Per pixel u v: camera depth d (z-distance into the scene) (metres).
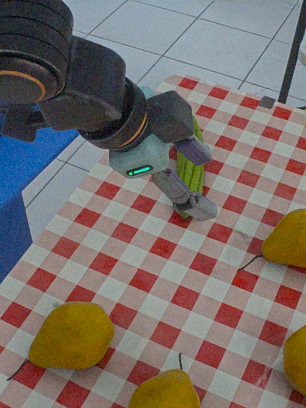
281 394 0.533
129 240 0.657
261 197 0.705
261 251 0.631
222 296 0.608
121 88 0.318
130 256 0.642
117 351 0.562
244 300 0.604
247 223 0.677
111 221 0.676
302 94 2.066
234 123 0.799
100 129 0.334
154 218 0.680
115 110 0.310
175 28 2.355
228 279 0.622
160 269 0.630
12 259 1.013
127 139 0.340
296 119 0.809
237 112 0.816
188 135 0.358
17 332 0.574
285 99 1.561
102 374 0.545
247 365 0.554
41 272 0.625
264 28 2.374
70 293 0.607
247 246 0.653
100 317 0.527
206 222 0.677
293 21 2.424
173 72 2.140
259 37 2.323
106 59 0.311
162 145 0.363
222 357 0.559
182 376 0.501
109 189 0.710
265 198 0.704
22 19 0.262
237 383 0.541
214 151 0.760
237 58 2.213
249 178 0.727
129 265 0.633
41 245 0.650
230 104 0.828
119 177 0.725
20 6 0.264
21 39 0.259
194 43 2.279
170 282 0.619
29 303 0.598
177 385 0.479
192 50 2.244
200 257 0.642
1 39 0.258
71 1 2.503
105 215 0.682
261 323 0.586
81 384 0.538
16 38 0.258
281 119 0.808
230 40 2.301
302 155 0.758
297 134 0.787
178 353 0.562
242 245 0.654
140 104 0.336
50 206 1.679
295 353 0.506
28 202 1.688
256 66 2.179
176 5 2.489
